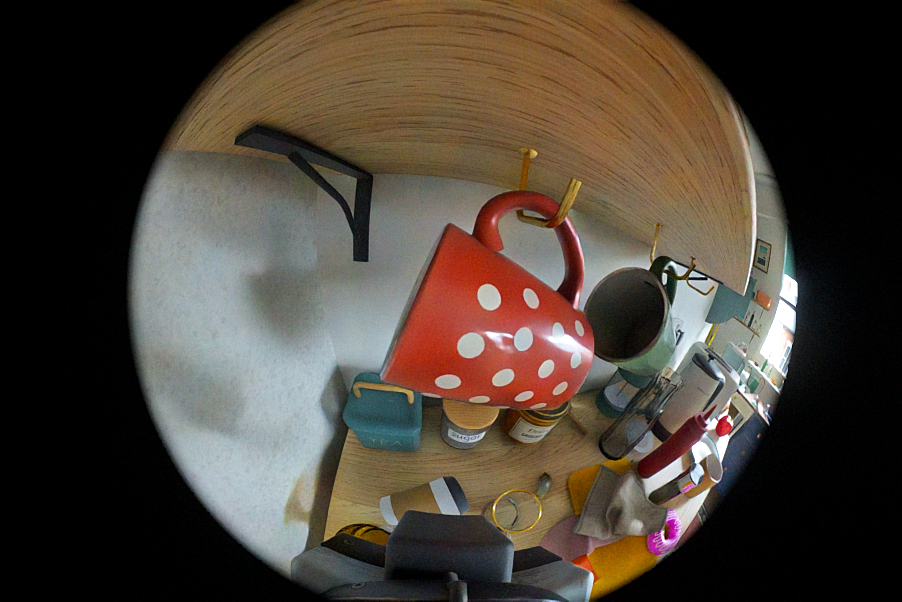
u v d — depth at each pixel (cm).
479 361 5.6
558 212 5.6
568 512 11.9
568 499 14.3
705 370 14.1
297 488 8.2
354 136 7.1
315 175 8.8
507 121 5.4
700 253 8.9
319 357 22.1
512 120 5.2
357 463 18.3
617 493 10.7
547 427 22.8
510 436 26.7
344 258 21.3
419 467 20.6
